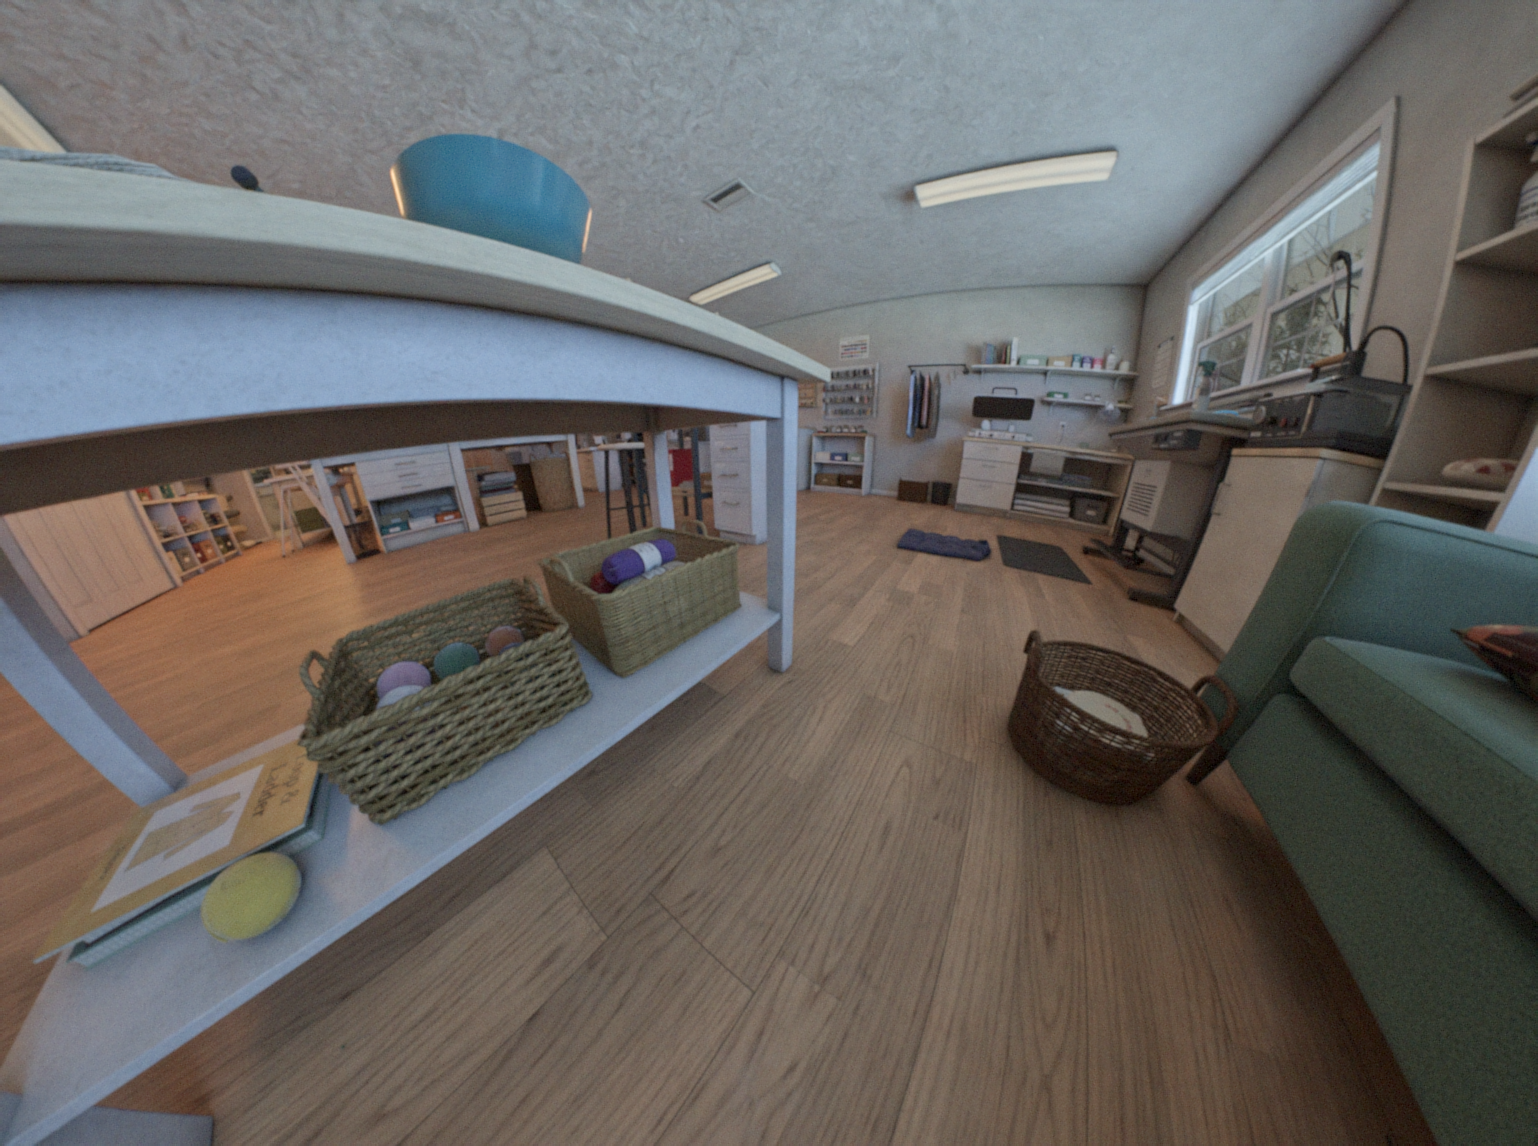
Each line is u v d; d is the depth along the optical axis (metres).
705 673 0.566
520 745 0.372
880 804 0.484
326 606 1.042
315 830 0.186
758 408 0.526
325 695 0.241
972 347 2.940
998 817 0.434
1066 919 0.276
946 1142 0.117
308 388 0.114
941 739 0.605
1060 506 2.648
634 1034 0.202
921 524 2.513
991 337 2.793
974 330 2.859
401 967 0.193
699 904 0.341
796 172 1.450
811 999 0.243
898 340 3.348
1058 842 0.374
